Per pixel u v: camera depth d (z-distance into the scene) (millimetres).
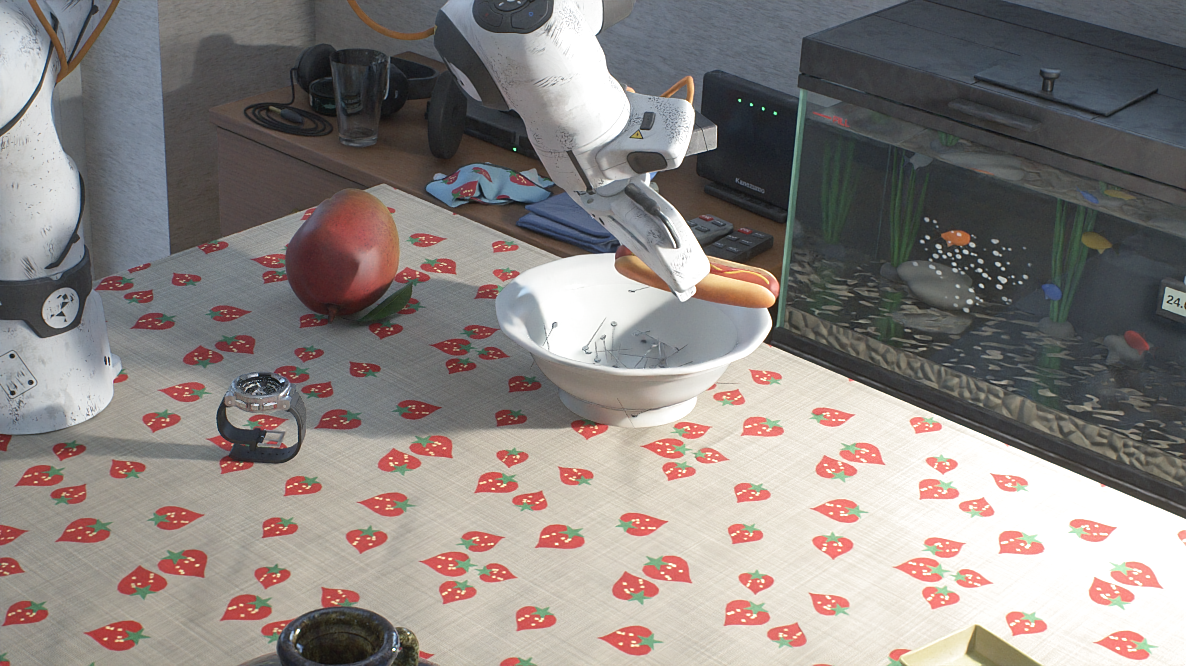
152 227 3219
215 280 2022
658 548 1609
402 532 1611
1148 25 2312
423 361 1884
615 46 2867
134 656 1443
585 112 1595
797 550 1617
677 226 1628
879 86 2141
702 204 2618
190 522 1609
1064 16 2309
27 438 1717
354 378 1846
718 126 2616
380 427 1765
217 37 3137
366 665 1048
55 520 1602
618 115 1615
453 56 1627
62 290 1693
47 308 1690
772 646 1494
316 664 1046
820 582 1576
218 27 3132
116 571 1540
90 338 1751
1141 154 1961
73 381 1734
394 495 1662
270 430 1711
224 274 2036
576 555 1593
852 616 1535
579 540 1614
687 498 1682
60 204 1669
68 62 1646
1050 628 1534
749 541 1625
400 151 2735
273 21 3217
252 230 2139
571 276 1887
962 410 2202
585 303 1893
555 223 2494
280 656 1058
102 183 3275
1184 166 1935
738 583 1569
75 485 1651
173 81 3098
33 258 1670
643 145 1611
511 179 2609
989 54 2166
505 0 1557
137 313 1945
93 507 1622
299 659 1050
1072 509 1697
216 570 1548
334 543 1592
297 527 1610
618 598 1541
